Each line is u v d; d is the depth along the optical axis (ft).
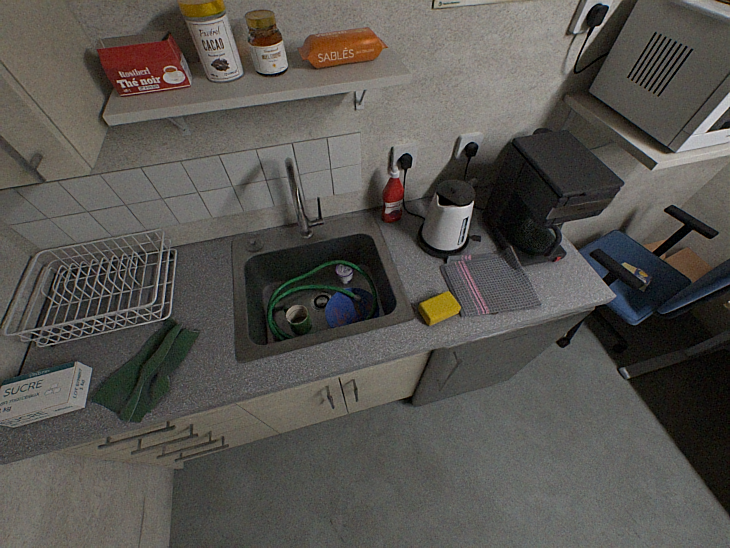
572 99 3.362
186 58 2.334
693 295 3.962
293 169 2.629
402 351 2.932
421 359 3.664
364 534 4.498
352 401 4.390
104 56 1.887
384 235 3.764
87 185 2.861
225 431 3.933
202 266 3.530
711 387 5.603
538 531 4.494
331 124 3.026
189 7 1.822
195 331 3.060
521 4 2.627
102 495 3.533
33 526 2.751
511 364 4.555
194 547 4.439
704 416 5.332
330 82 2.148
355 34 2.173
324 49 2.147
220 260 3.576
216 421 3.519
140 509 4.062
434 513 4.625
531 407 5.448
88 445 3.074
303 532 4.519
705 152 2.784
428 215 3.380
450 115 3.282
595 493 4.740
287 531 4.527
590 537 4.449
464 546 4.410
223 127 2.790
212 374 2.829
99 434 2.571
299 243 3.698
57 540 2.928
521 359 4.462
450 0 2.461
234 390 2.747
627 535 4.457
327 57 2.187
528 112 3.505
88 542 3.234
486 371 4.493
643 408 5.417
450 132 3.448
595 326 6.306
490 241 3.690
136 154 2.781
